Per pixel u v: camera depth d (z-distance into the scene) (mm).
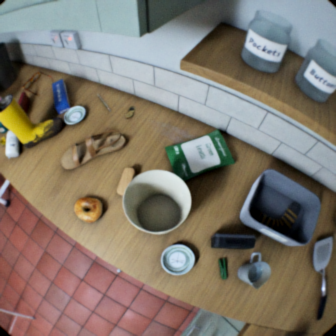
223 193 684
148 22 218
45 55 878
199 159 683
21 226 1459
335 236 593
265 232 575
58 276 1302
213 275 568
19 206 1537
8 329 948
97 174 711
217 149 693
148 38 569
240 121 691
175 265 577
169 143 764
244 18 371
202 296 538
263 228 549
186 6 266
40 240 1421
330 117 284
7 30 303
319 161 609
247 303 518
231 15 381
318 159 605
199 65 321
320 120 279
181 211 623
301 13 272
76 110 825
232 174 713
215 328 731
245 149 756
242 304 517
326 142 535
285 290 525
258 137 705
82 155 729
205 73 327
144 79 746
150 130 788
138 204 640
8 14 245
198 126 797
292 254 582
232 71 317
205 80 624
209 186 694
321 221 626
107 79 851
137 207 638
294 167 719
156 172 537
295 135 591
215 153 689
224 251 601
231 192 685
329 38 276
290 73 328
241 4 339
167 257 586
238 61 332
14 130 625
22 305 1127
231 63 327
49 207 654
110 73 804
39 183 692
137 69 713
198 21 442
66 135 782
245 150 754
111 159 736
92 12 208
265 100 308
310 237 515
